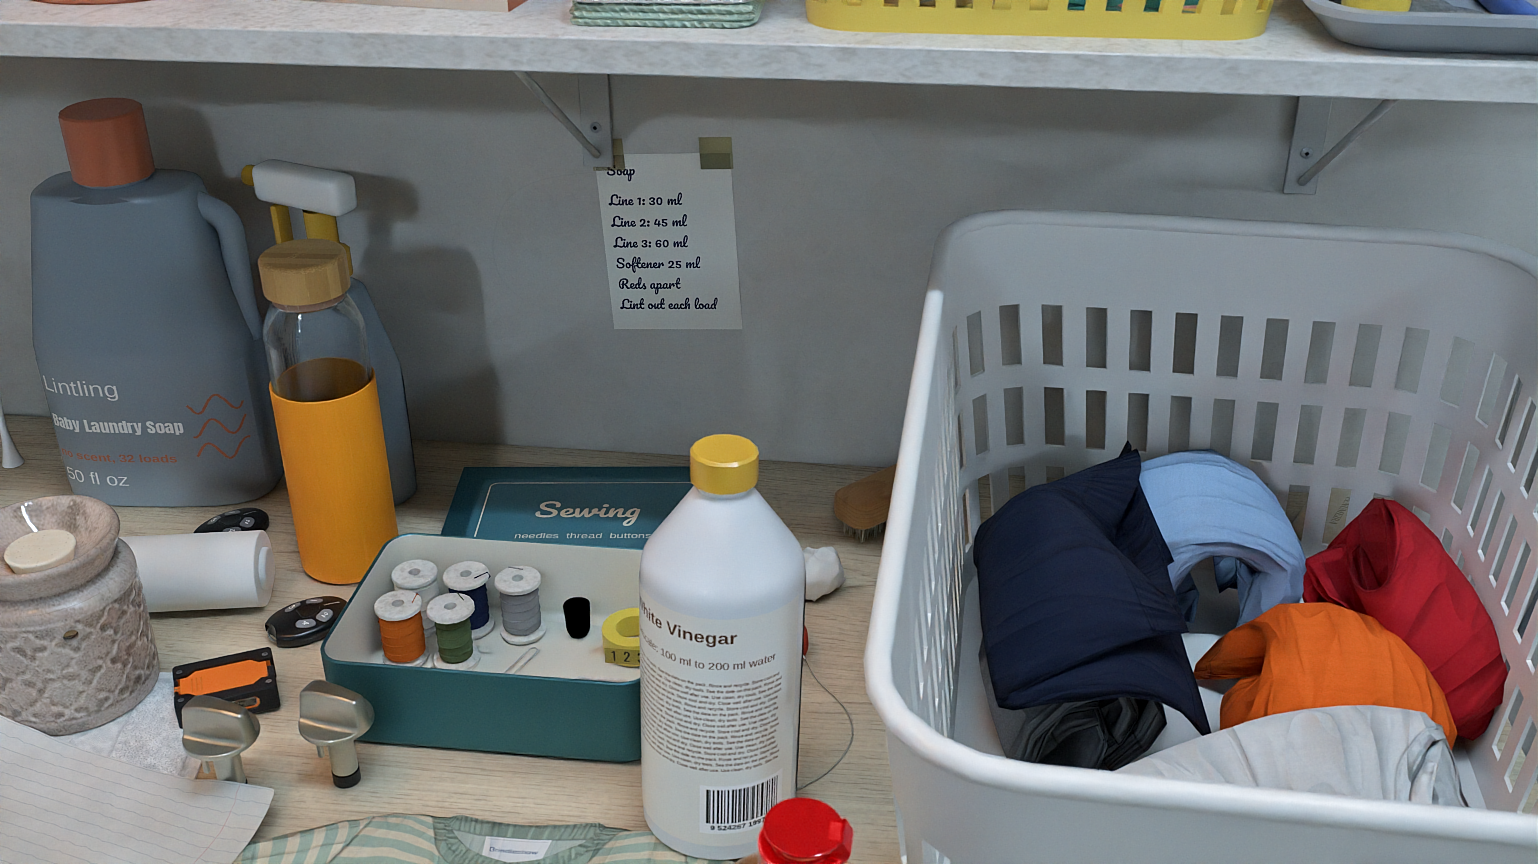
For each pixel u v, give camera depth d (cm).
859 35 76.6
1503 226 104.5
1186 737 90.7
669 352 117.4
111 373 109.1
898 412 117.5
